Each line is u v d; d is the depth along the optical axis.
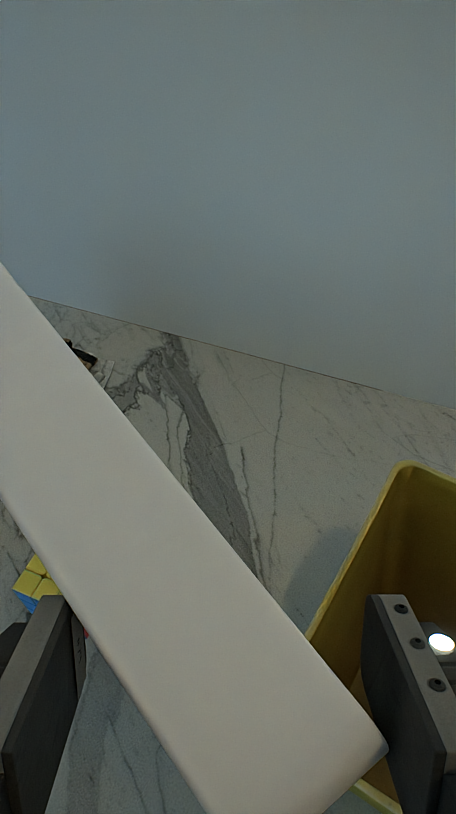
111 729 0.409
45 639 0.095
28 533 0.105
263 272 0.578
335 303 0.568
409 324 0.549
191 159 0.518
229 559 0.101
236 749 0.089
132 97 0.498
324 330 0.600
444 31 0.370
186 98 0.478
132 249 0.632
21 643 0.094
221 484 0.552
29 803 0.081
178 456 0.577
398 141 0.432
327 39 0.402
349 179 0.470
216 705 0.092
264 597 0.098
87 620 0.098
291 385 0.639
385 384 0.619
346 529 0.512
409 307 0.535
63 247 0.677
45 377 0.119
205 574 0.100
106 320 0.734
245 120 0.470
